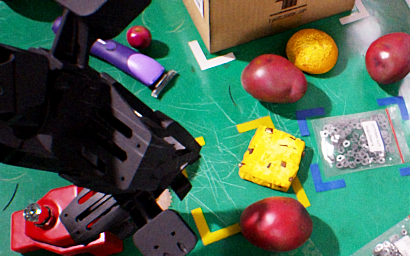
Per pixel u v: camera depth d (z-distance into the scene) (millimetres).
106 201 652
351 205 850
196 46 910
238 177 835
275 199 770
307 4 920
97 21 393
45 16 882
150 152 407
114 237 737
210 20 839
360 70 951
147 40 866
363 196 860
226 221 805
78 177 560
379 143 886
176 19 924
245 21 880
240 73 906
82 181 570
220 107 875
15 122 388
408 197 873
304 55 905
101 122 425
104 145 442
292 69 852
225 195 820
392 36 912
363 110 921
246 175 826
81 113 426
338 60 951
